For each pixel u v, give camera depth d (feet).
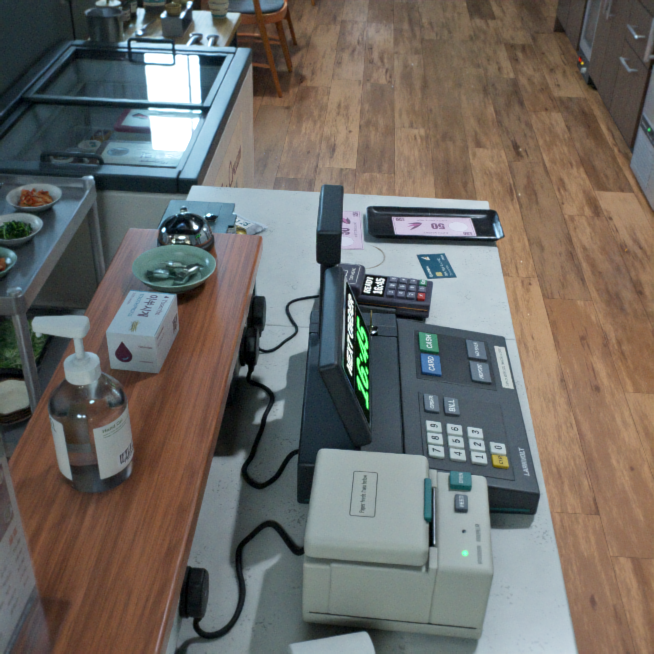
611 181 13.518
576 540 7.562
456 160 13.994
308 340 4.250
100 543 2.805
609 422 8.852
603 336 10.091
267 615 3.228
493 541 3.550
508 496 3.593
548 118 15.590
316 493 3.128
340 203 3.899
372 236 5.600
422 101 16.100
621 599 7.065
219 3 10.711
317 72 17.236
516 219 12.397
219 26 10.573
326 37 19.119
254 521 3.601
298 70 17.300
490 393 4.077
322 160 13.846
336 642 2.883
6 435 6.013
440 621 3.107
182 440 3.211
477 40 19.256
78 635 2.525
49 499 2.954
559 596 3.336
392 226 5.675
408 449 3.666
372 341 4.241
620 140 14.860
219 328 3.799
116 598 2.633
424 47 18.739
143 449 3.166
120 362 3.520
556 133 15.032
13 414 6.074
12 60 8.342
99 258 6.819
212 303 3.958
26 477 3.034
